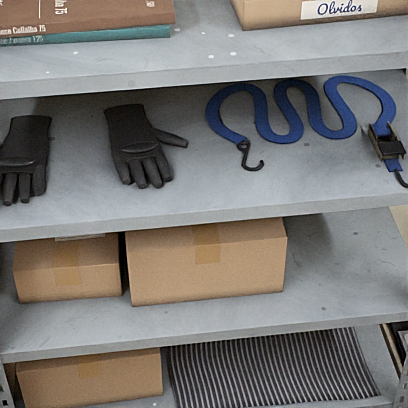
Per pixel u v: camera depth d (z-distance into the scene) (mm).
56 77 1129
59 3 1211
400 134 1486
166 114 1538
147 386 1793
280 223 1551
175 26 1230
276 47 1182
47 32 1179
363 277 1656
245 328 1561
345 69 1181
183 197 1361
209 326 1564
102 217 1326
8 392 1598
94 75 1134
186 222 1350
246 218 1361
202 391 1829
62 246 1593
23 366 1699
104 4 1208
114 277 1583
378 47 1180
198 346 1924
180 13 1259
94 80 1140
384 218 1787
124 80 1146
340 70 1181
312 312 1588
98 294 1612
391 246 1722
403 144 1464
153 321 1575
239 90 1590
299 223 1777
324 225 1772
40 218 1326
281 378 1854
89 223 1323
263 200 1354
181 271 1549
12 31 1169
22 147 1426
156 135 1462
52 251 1584
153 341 1552
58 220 1322
